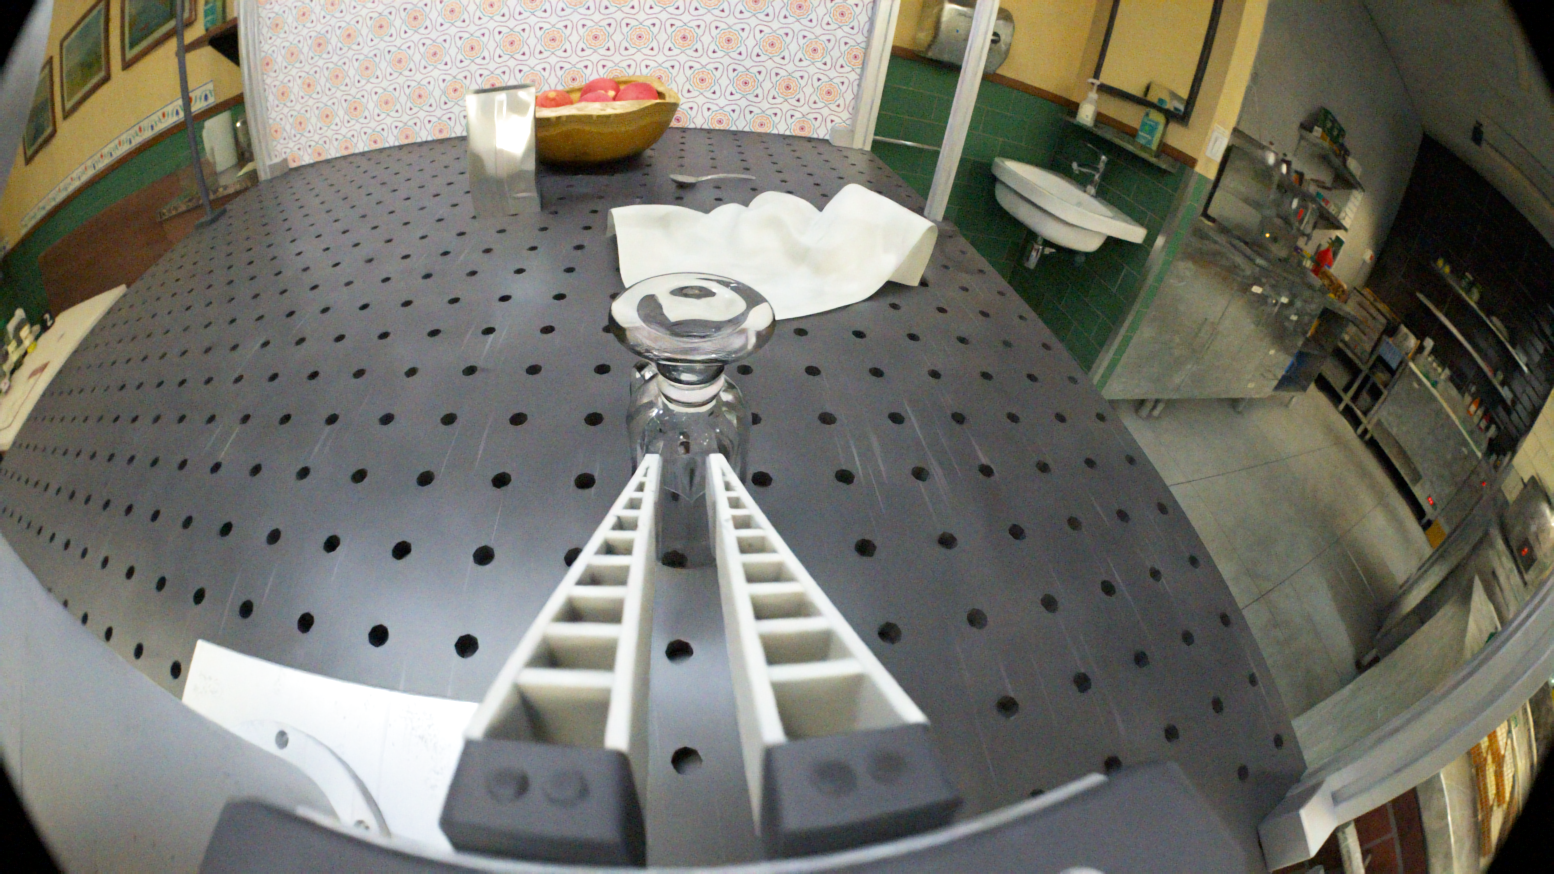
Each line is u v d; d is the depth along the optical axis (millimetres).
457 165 683
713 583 243
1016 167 1546
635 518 109
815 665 64
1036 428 364
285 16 499
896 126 1524
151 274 397
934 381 388
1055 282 1745
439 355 338
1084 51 1348
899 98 1455
